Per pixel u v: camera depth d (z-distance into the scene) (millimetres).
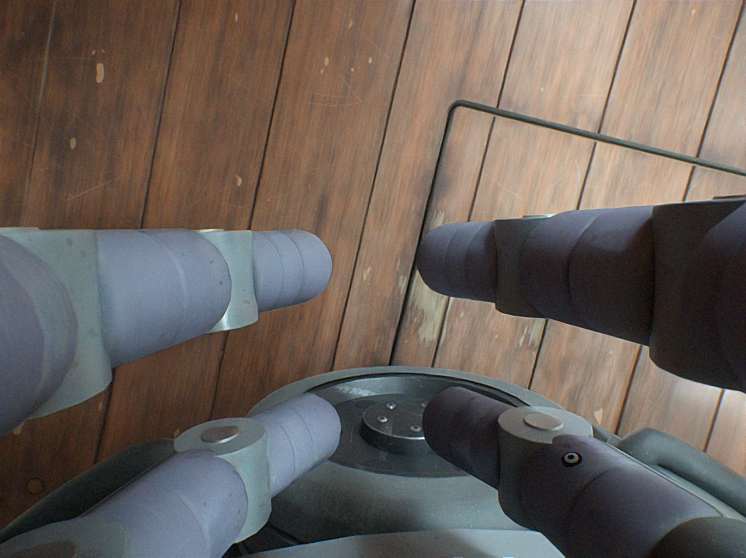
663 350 59
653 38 306
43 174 297
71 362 52
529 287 84
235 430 102
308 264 109
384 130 305
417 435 210
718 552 59
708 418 336
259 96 298
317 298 313
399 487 163
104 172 298
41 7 287
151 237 75
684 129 313
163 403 316
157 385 314
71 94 292
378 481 167
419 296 317
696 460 228
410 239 312
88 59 291
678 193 318
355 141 303
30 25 287
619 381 330
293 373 318
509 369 325
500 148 309
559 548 83
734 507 232
